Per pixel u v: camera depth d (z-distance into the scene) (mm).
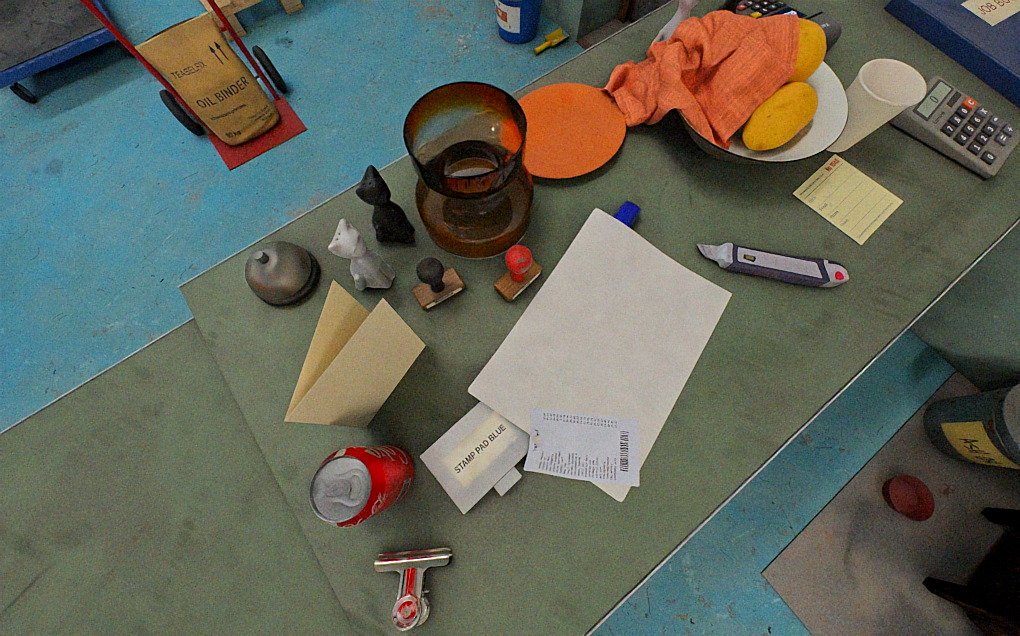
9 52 1718
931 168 524
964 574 1172
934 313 1331
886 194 509
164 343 463
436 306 465
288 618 371
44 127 1792
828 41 541
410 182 525
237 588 380
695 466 403
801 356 440
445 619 361
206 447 424
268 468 416
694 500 392
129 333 1456
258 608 374
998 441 1103
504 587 369
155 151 1740
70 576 384
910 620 1135
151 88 1866
